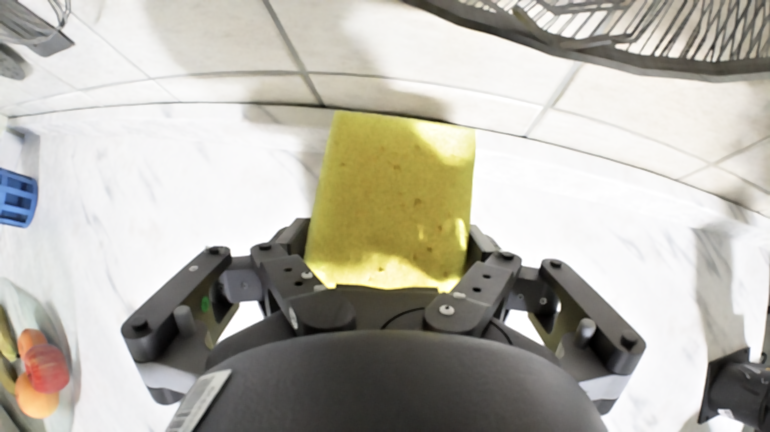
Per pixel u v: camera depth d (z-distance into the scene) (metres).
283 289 0.077
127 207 0.294
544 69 0.138
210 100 0.238
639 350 0.060
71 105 0.256
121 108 0.250
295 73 0.189
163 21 0.130
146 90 0.222
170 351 0.063
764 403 0.125
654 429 0.211
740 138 0.114
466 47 0.138
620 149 0.190
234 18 0.133
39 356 0.213
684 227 0.246
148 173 0.298
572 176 0.213
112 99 0.241
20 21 0.053
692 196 0.193
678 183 0.197
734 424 0.190
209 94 0.226
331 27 0.139
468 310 0.068
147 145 0.305
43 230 0.307
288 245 0.120
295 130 0.233
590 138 0.190
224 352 0.060
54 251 0.297
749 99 0.085
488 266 0.096
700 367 0.216
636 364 0.060
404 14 0.124
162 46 0.155
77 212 0.302
